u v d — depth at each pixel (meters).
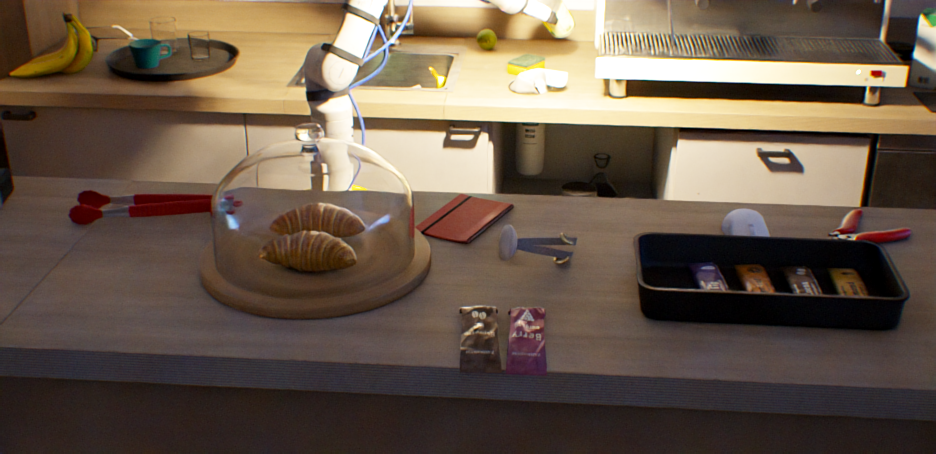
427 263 1.423
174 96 2.854
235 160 2.946
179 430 1.366
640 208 1.619
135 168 2.977
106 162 2.976
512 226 1.560
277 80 2.974
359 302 1.330
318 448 1.361
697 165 2.856
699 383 1.215
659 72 2.776
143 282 1.403
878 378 1.215
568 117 2.798
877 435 1.295
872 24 2.899
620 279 1.419
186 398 1.346
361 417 1.338
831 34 2.917
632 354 1.256
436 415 1.329
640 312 1.343
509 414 1.321
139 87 2.912
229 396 1.340
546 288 1.396
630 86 2.949
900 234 1.521
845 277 1.383
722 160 2.845
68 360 1.264
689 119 2.777
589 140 3.471
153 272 1.427
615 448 1.329
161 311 1.337
